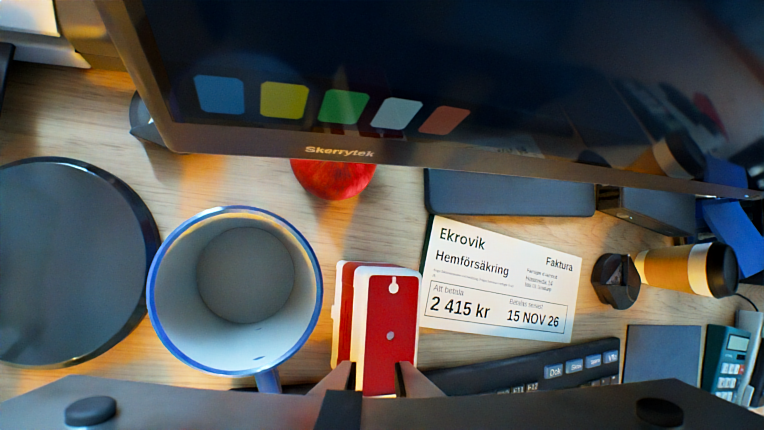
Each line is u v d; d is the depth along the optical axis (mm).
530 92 105
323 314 258
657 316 421
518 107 114
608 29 78
